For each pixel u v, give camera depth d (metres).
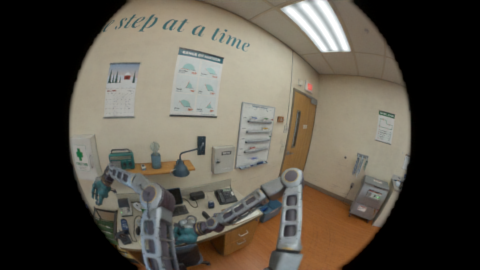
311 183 2.819
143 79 0.796
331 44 1.239
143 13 0.557
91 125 0.547
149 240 0.213
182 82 1.004
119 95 0.692
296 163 2.595
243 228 1.016
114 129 0.713
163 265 0.151
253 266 0.903
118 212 0.617
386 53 0.580
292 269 0.222
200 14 0.891
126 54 0.632
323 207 1.978
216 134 1.322
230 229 0.866
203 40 1.006
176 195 1.051
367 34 0.593
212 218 0.525
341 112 2.252
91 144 0.503
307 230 1.455
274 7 0.878
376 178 1.460
